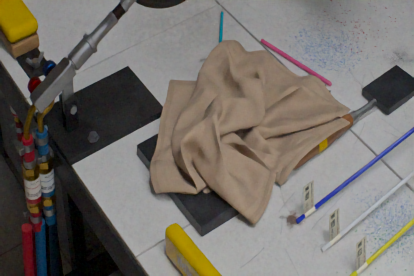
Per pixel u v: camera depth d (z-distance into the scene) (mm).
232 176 1085
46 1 1401
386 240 1078
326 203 1118
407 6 1414
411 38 1356
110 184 1131
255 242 1072
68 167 1149
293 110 1215
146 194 1121
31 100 1132
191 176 1090
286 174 1132
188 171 1091
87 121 1198
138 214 1097
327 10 1400
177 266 1032
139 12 1384
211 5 1401
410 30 1370
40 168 1179
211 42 1336
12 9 1308
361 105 1247
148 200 1114
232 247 1065
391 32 1365
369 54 1326
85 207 1132
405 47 1340
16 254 2126
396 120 1228
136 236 1073
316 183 1142
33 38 1300
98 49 1319
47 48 1318
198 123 1112
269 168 1124
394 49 1336
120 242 1065
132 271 1054
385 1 1421
